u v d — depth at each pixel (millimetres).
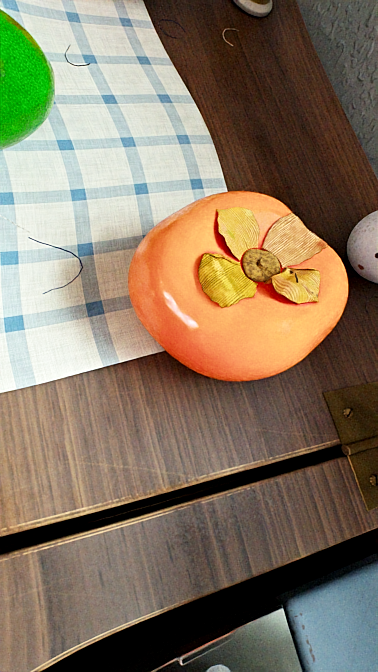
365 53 334
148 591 141
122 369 166
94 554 140
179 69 243
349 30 345
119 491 150
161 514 152
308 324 139
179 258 135
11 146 171
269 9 289
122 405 161
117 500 149
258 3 282
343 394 198
